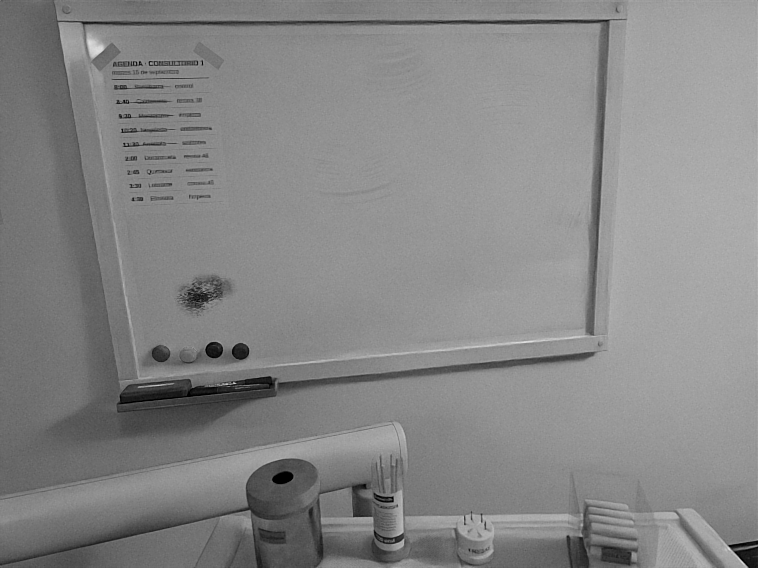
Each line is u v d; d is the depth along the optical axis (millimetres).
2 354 808
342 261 845
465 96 817
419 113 812
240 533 532
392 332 885
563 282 914
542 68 826
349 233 837
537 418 980
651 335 978
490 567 475
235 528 538
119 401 798
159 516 557
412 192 838
